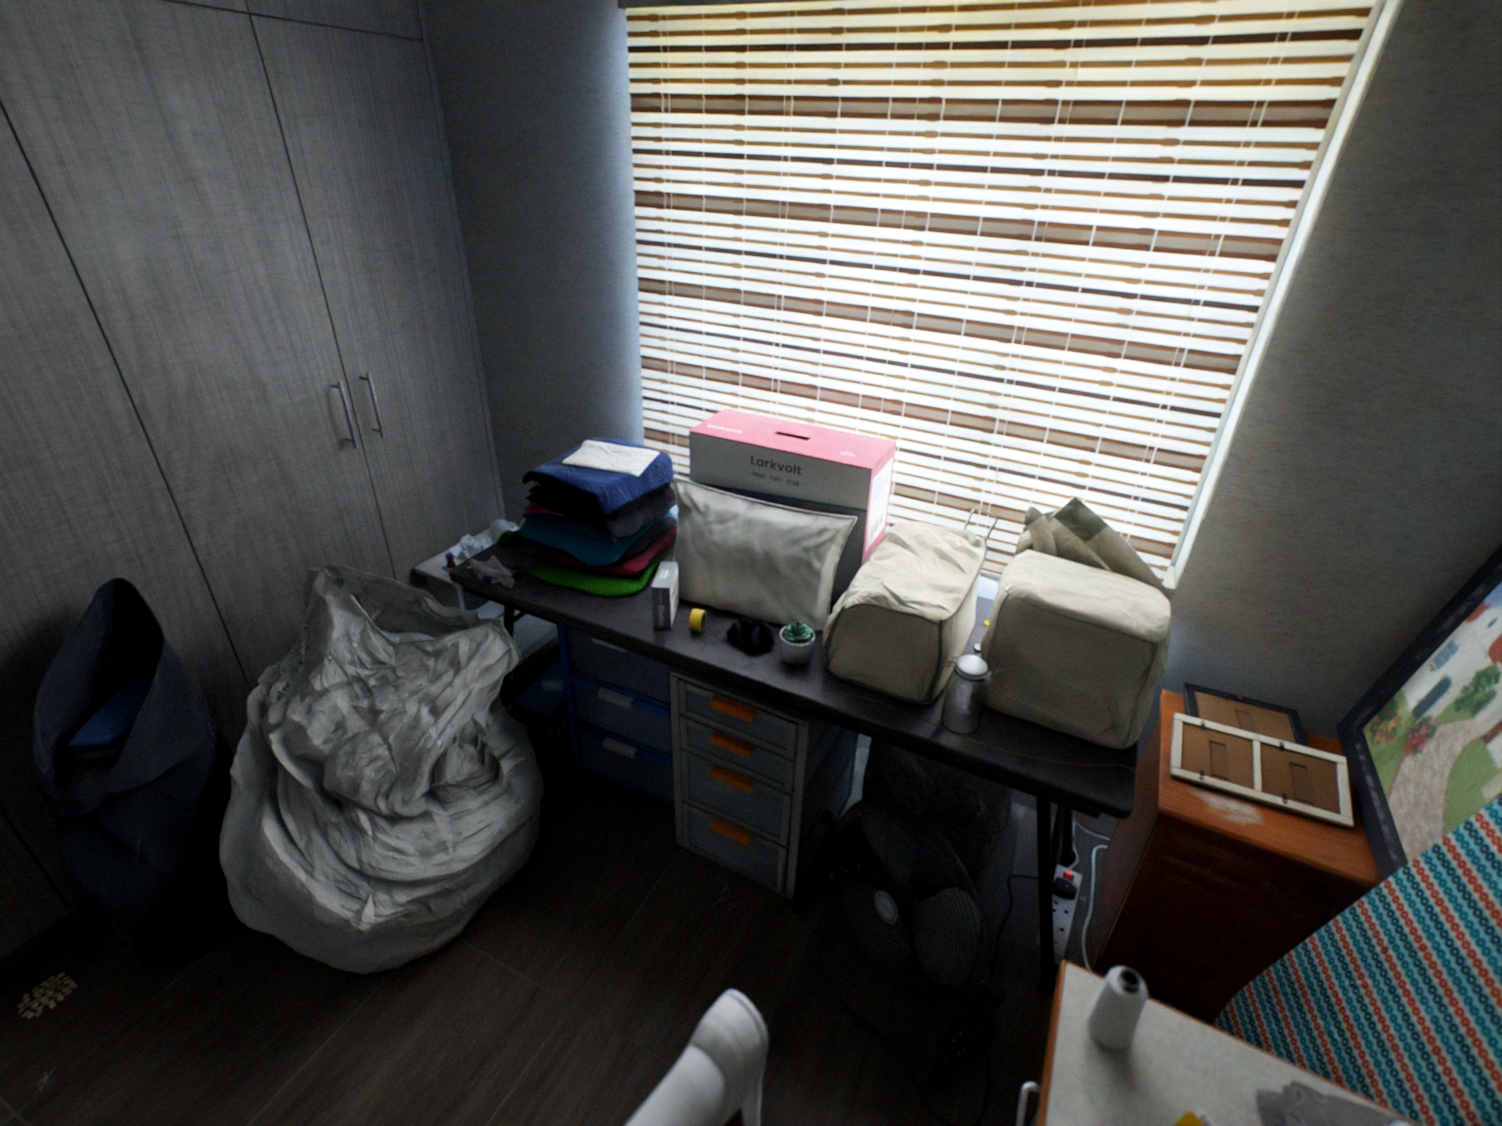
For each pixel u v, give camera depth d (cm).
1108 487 174.6
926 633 153.2
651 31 177.8
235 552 196.7
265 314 188.6
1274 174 137.6
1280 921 154.4
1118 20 138.3
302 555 214.0
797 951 188.6
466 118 216.8
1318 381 151.7
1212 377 155.6
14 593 158.7
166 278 168.2
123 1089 160.3
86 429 162.2
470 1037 169.2
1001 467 184.3
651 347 216.1
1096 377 165.7
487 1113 156.7
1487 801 125.4
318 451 210.4
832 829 188.6
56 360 155.1
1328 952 125.6
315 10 182.5
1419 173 132.5
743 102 175.4
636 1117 77.6
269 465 199.0
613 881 204.6
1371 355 146.1
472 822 180.8
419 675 181.6
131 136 157.2
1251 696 185.9
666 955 186.8
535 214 220.4
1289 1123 87.4
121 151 156.4
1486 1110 97.2
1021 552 169.1
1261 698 185.0
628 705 210.7
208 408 182.3
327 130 191.3
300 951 175.4
